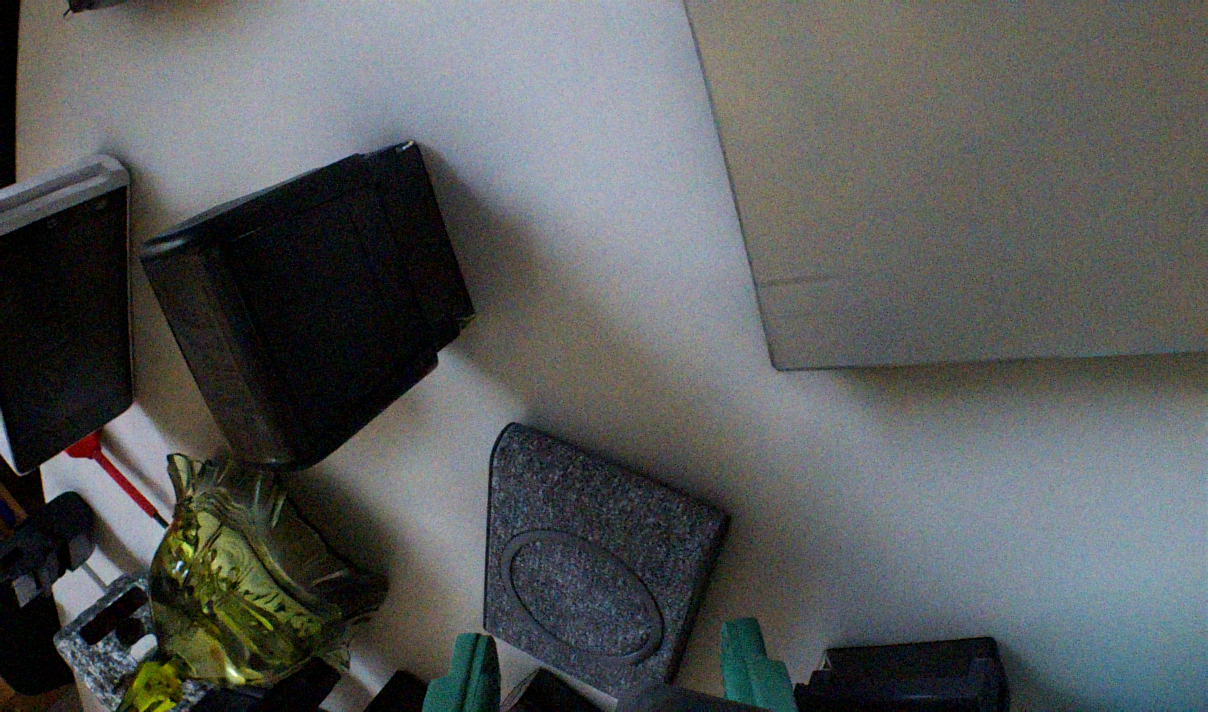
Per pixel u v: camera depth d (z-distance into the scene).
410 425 0.294
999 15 0.131
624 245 0.214
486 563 0.282
